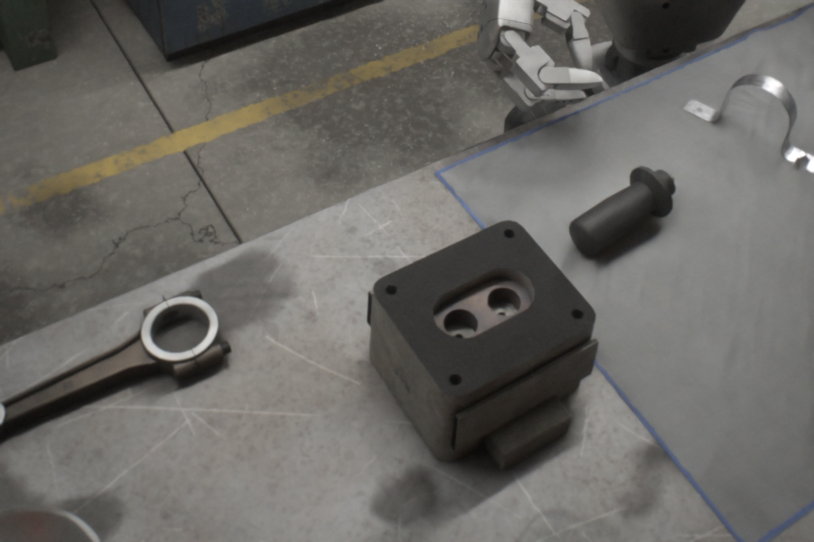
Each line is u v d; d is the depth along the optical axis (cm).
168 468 76.8
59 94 232.5
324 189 217.2
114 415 79.6
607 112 107.9
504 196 98.5
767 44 117.0
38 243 202.2
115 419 79.4
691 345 87.7
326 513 75.1
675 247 95.3
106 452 77.4
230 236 206.6
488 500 76.7
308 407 81.2
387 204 96.9
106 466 76.6
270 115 232.1
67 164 217.5
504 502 76.6
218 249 204.0
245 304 87.8
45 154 219.1
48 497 74.6
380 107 236.4
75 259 200.0
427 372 75.1
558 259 93.4
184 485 76.0
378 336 81.4
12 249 200.7
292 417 80.5
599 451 80.1
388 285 80.4
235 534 73.6
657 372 85.5
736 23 268.0
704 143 105.5
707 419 82.7
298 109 234.1
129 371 81.1
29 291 194.0
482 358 76.2
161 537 73.1
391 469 77.9
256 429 79.5
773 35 119.1
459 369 75.4
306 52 248.5
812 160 104.6
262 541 73.4
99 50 244.1
